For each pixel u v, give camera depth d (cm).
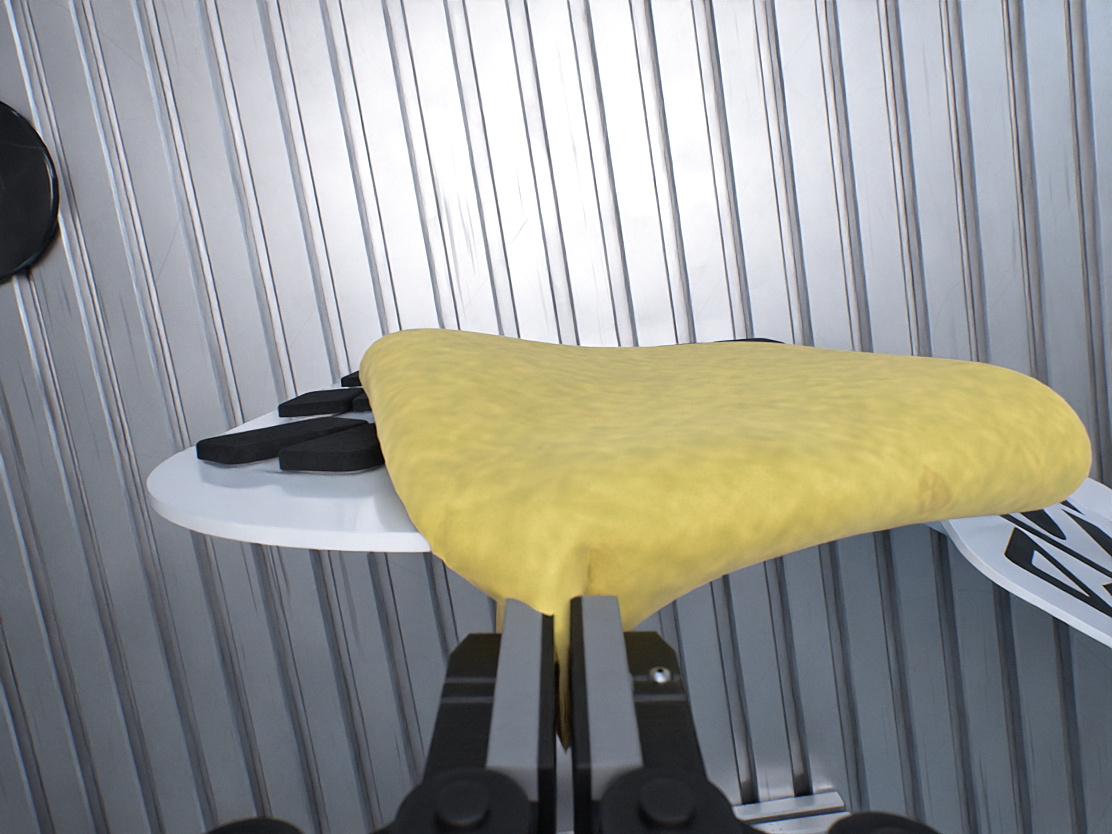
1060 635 47.0
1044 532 33.3
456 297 43.3
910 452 13.8
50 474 44.5
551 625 10.5
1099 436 45.7
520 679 9.4
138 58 41.7
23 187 41.4
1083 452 16.2
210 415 44.1
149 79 41.8
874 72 41.9
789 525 12.4
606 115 42.1
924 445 14.0
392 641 47.1
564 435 14.4
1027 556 28.8
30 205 41.6
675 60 41.8
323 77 41.8
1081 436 16.3
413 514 12.5
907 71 41.9
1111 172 42.6
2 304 43.3
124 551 45.1
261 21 41.5
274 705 46.3
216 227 42.8
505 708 8.9
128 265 43.0
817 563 45.3
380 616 45.7
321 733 46.5
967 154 42.8
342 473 17.1
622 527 11.6
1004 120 42.3
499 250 44.2
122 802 47.0
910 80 42.0
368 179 43.7
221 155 42.3
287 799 47.0
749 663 46.1
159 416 44.1
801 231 43.0
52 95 41.9
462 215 42.8
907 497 13.4
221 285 43.2
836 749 46.8
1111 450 44.7
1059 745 46.8
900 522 13.9
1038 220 43.0
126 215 43.2
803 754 47.4
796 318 44.7
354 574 45.3
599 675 9.4
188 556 45.1
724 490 12.2
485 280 43.2
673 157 42.4
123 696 46.7
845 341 43.7
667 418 15.3
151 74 41.9
